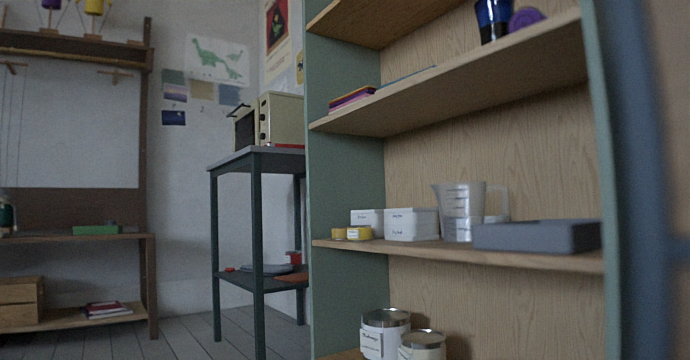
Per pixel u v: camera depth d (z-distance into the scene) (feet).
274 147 4.250
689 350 0.628
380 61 4.708
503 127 3.290
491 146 3.391
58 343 5.196
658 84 0.715
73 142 6.289
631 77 0.726
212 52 7.818
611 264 1.642
